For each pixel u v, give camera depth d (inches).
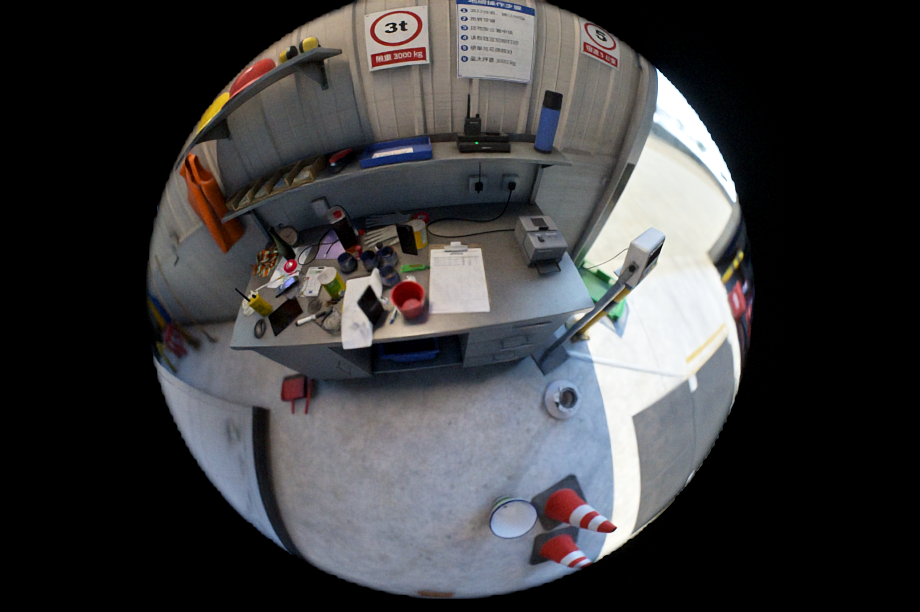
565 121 28.07
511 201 43.24
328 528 30.33
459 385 56.22
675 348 56.14
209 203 23.05
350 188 35.45
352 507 36.24
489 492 40.09
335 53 13.65
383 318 28.46
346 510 35.39
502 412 51.79
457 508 37.84
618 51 11.09
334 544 26.65
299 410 50.50
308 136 25.48
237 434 32.34
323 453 44.35
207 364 53.82
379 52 16.72
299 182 25.34
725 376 37.66
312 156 27.17
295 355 34.08
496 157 26.82
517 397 53.78
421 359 51.71
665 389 48.56
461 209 41.08
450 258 33.81
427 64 20.07
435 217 39.79
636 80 16.15
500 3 9.13
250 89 9.14
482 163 35.26
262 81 9.39
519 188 40.53
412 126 28.51
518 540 30.47
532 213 40.56
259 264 33.89
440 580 21.29
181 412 13.65
